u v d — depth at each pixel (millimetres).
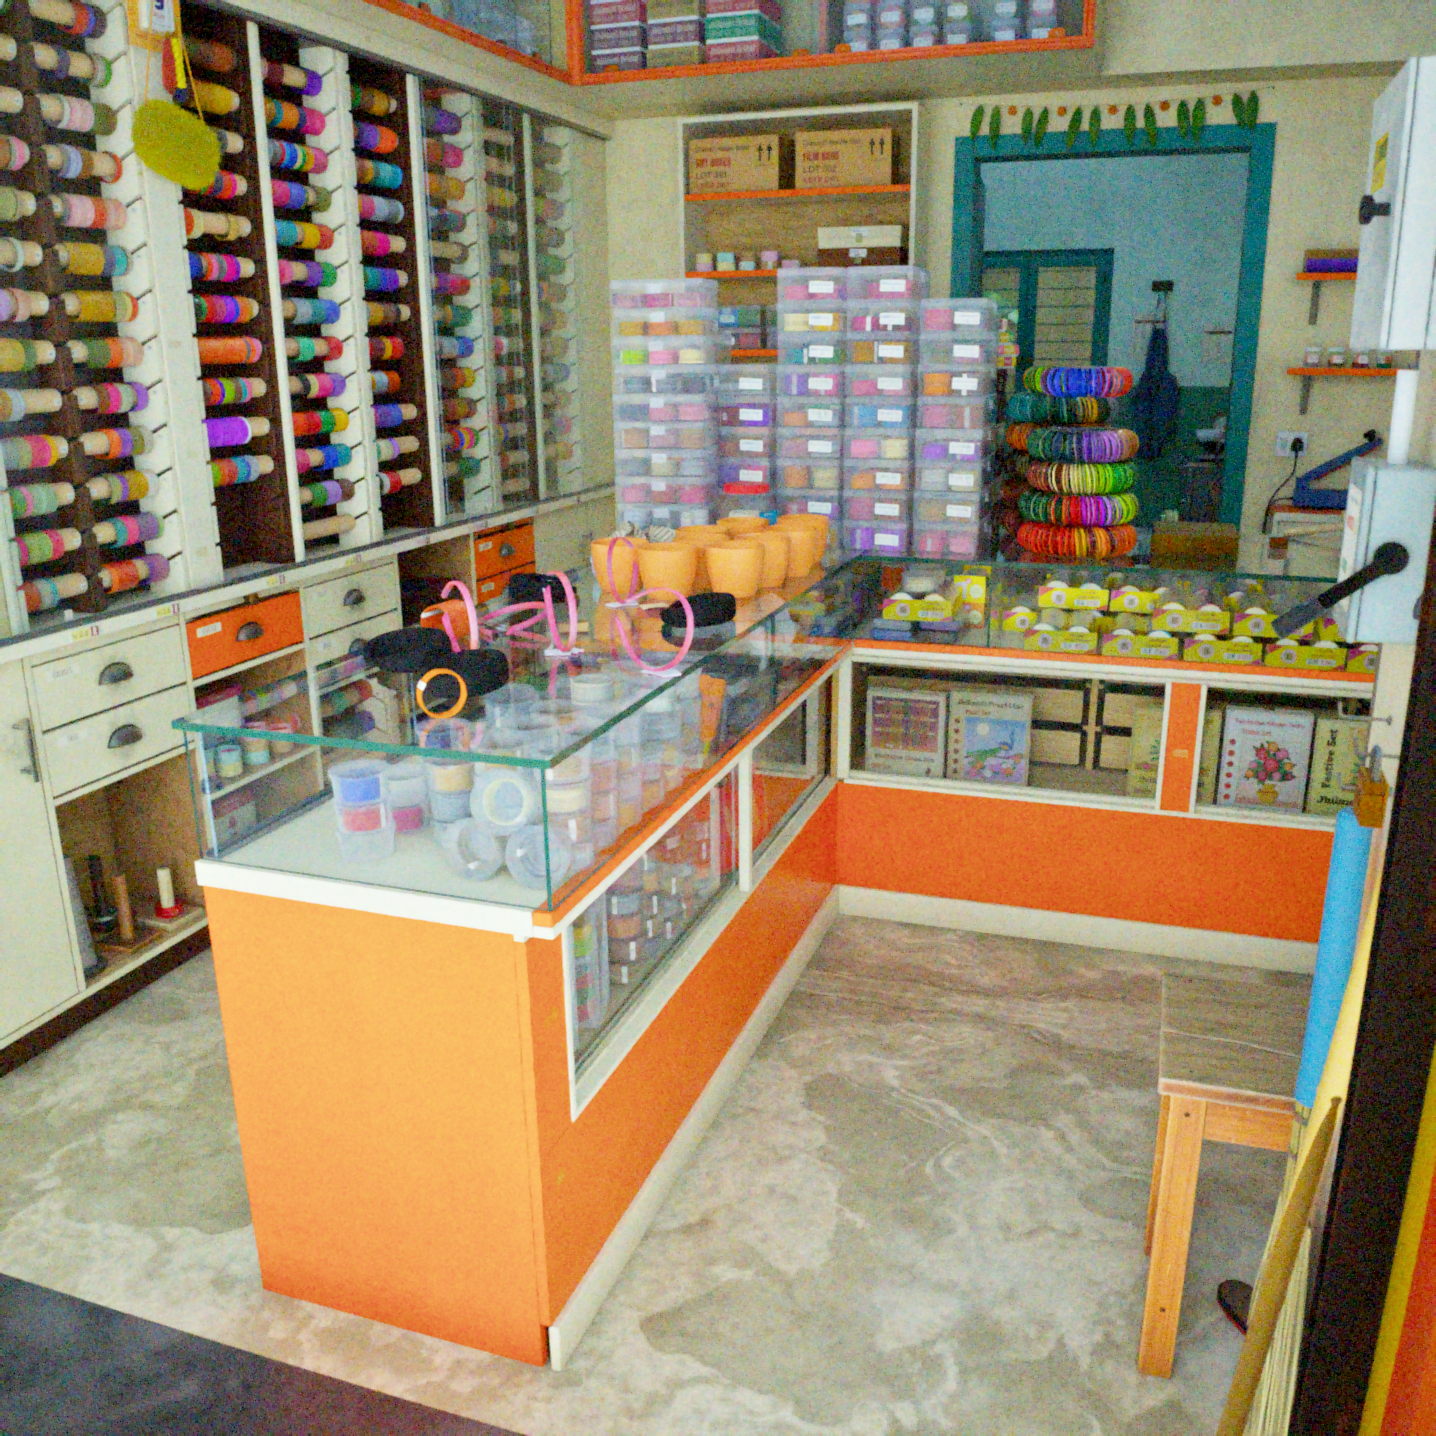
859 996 2938
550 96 4351
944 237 4578
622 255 4985
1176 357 7563
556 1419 1770
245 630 3170
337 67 3326
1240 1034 1796
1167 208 7357
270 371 3242
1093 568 2871
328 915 1756
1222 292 7384
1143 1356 1824
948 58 3817
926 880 3272
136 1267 2068
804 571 2763
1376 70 3916
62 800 2679
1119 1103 2506
